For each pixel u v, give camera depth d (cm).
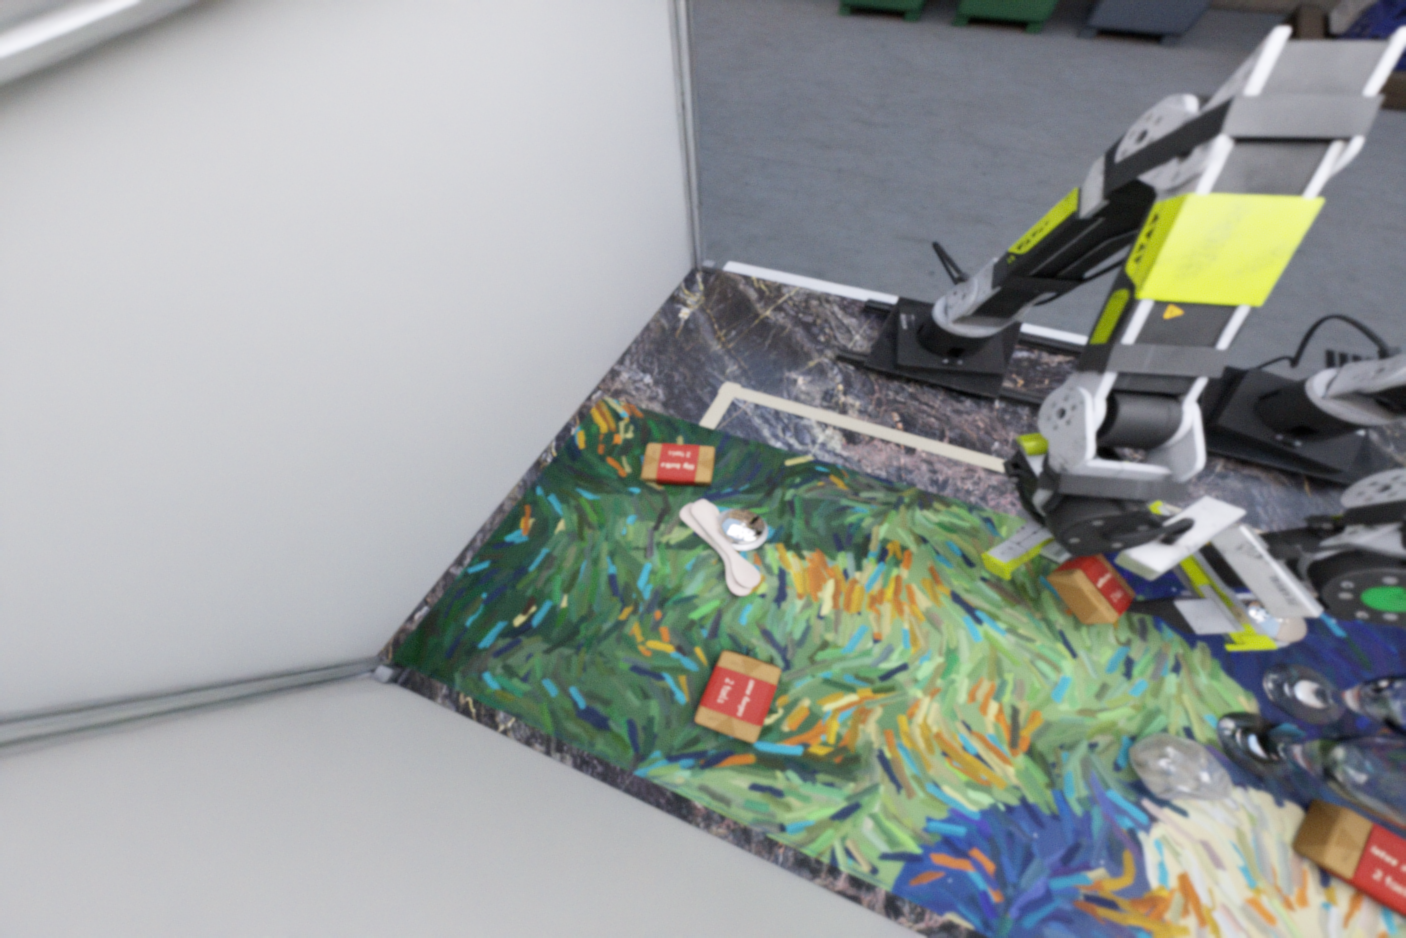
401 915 25.3
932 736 49.2
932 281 199.1
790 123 262.4
